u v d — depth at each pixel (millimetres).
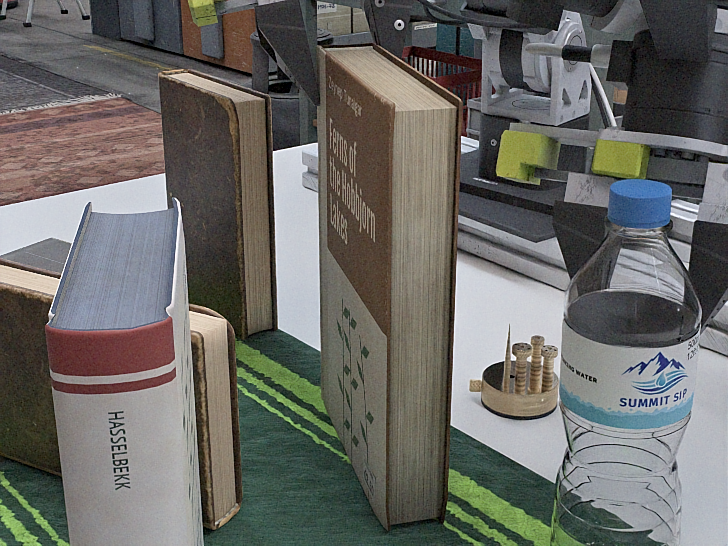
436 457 573
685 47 481
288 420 690
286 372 752
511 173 541
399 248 523
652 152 527
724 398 727
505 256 940
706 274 495
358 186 560
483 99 986
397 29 632
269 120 752
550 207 930
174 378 341
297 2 625
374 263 543
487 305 870
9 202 3413
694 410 712
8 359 609
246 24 5099
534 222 916
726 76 498
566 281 891
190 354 454
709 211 494
